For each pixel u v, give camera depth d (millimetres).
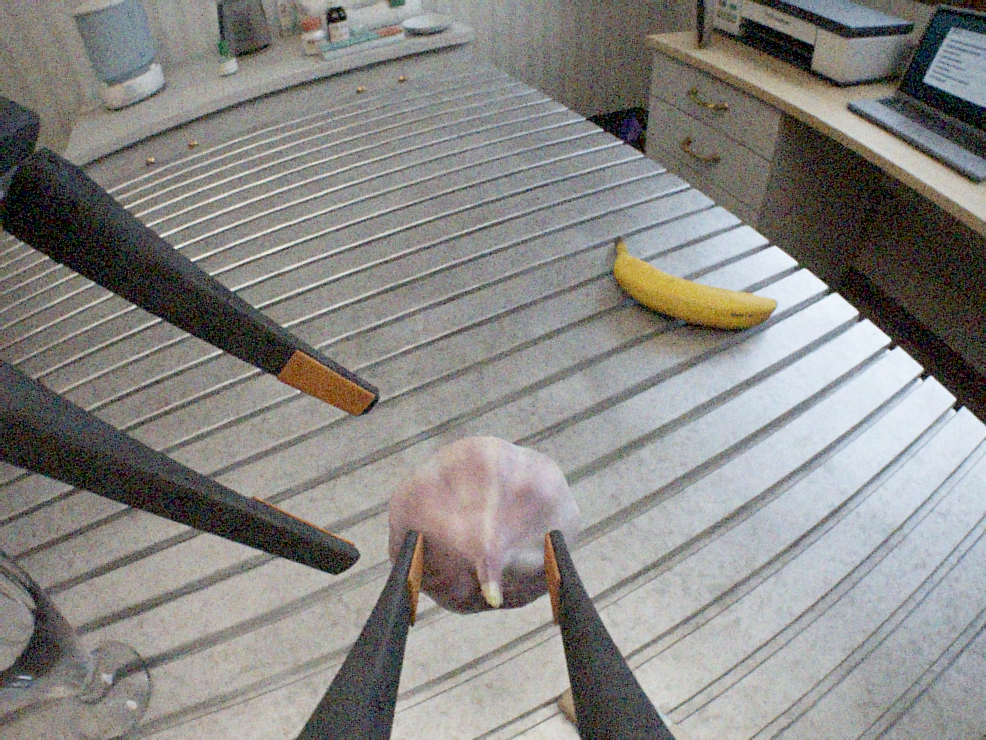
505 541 162
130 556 410
